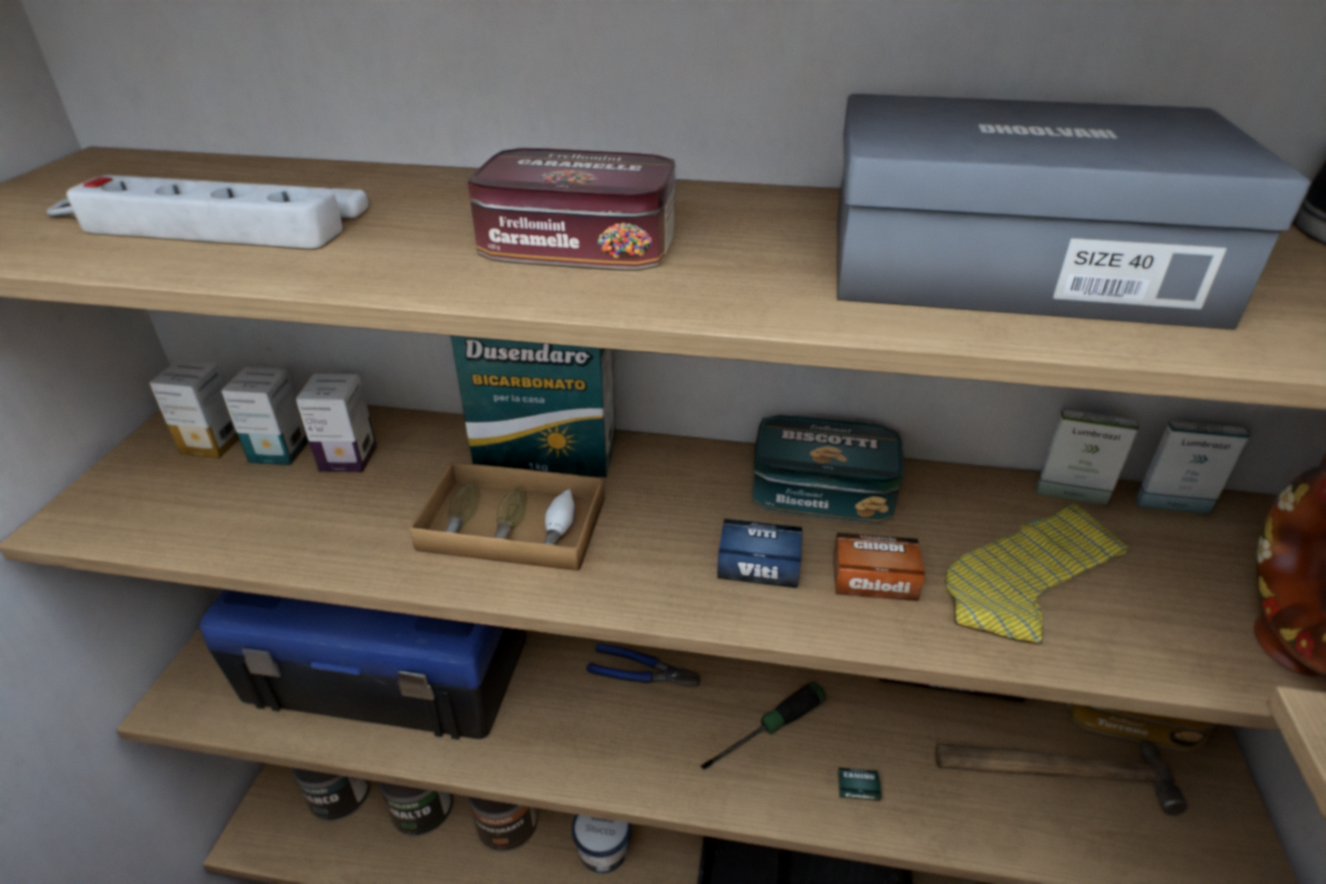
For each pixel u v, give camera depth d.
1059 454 1.012
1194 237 0.618
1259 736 1.147
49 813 1.111
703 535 0.992
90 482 1.075
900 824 1.076
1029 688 0.822
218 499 1.047
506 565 0.952
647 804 1.098
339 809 1.460
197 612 1.363
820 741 1.174
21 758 1.059
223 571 0.944
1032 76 0.828
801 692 1.204
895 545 0.920
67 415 1.076
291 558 0.961
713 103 0.894
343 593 0.919
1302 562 0.839
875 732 1.186
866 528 1.002
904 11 0.814
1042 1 0.789
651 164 0.771
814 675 1.267
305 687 1.166
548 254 0.746
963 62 0.831
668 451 1.128
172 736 1.182
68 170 0.973
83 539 0.988
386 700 1.151
